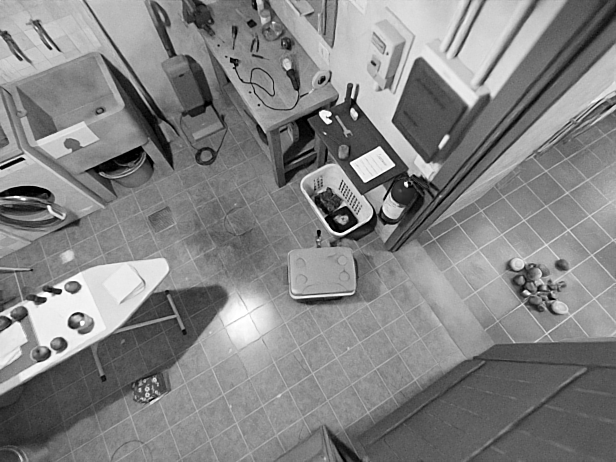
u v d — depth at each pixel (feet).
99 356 7.644
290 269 7.148
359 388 7.413
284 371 7.536
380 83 4.990
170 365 7.577
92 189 8.336
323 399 7.333
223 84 9.467
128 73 7.772
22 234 8.210
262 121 6.504
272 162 8.187
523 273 8.359
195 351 7.686
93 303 5.236
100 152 7.380
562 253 8.550
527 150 6.212
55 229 8.687
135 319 7.942
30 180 7.031
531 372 5.119
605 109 7.990
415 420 6.025
